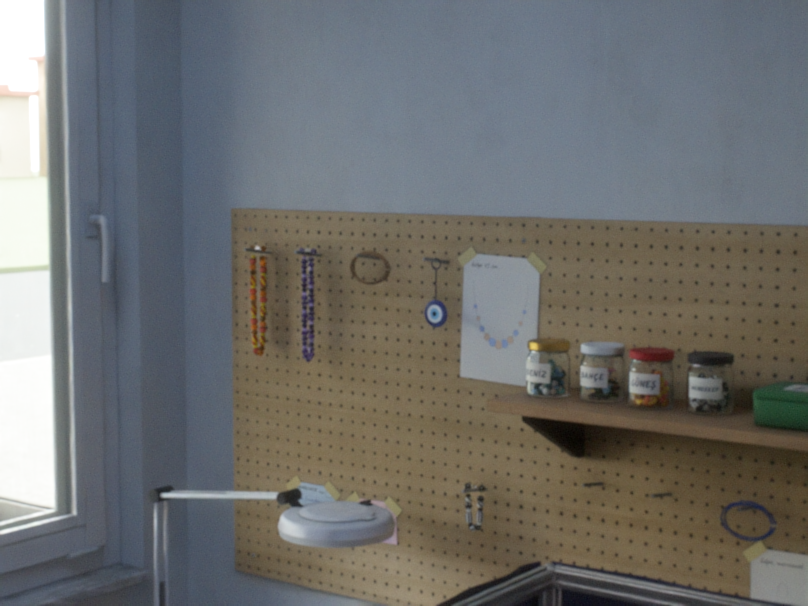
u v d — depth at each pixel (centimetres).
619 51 227.8
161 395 285.7
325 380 265.9
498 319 242.2
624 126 228.3
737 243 216.1
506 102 240.8
